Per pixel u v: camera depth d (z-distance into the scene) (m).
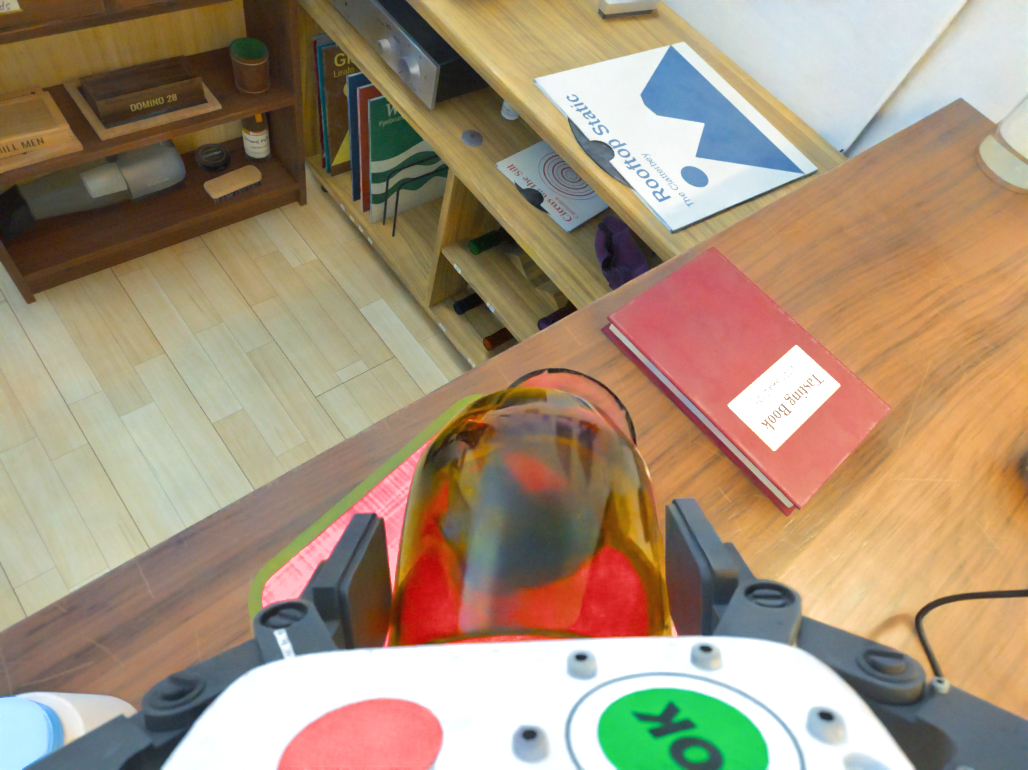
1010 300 0.699
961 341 0.650
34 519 1.203
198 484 1.297
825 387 0.554
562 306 1.323
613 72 1.020
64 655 0.362
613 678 0.097
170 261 1.535
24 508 1.208
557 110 0.953
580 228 1.161
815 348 0.574
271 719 0.093
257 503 0.425
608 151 0.927
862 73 0.998
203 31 1.408
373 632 0.160
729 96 1.057
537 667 0.101
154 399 1.363
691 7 1.157
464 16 1.019
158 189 1.495
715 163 0.962
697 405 0.516
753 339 0.563
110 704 0.328
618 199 0.893
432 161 1.585
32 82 1.275
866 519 0.521
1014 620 0.504
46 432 1.284
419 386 1.513
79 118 1.276
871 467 0.548
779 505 0.507
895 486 0.544
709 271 0.593
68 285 1.449
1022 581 0.524
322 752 0.085
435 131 1.204
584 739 0.084
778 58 1.083
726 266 0.601
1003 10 0.841
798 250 0.665
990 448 0.588
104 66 1.336
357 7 1.240
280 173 1.636
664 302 0.562
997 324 0.675
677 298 0.568
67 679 0.357
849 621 0.474
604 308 0.571
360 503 0.437
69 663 0.361
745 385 0.536
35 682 0.353
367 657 0.108
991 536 0.539
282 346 1.488
